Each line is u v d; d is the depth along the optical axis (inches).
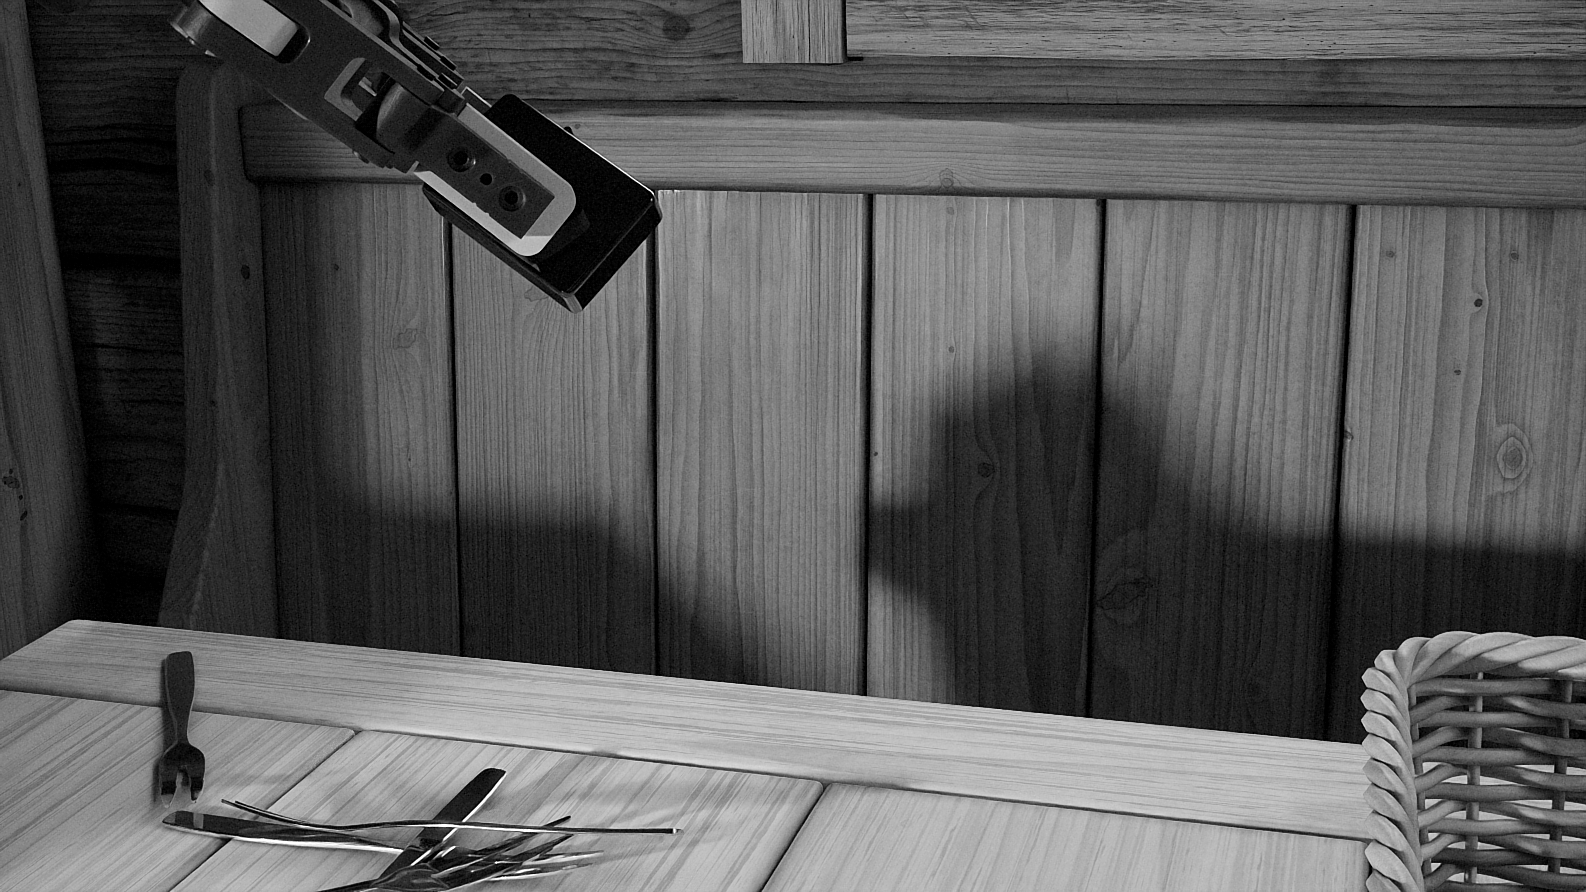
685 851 23.21
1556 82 44.06
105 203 56.34
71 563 57.95
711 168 48.10
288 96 17.82
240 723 27.08
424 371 52.22
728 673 51.11
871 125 46.61
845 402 48.92
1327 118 43.62
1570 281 43.49
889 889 22.21
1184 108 45.34
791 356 49.13
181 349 56.81
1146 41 45.66
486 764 25.62
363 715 27.22
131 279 56.61
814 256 48.51
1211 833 23.27
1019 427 47.72
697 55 49.77
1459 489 44.94
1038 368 47.34
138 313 56.86
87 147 55.88
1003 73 47.65
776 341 49.18
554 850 23.32
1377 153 43.43
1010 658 48.79
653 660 51.76
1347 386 45.34
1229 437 46.28
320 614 54.45
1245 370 45.90
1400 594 45.73
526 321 51.10
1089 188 45.52
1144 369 46.59
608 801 24.50
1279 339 45.55
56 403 56.87
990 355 47.63
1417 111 43.68
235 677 28.64
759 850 23.18
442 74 19.19
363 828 23.16
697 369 49.93
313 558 54.21
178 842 23.78
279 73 17.68
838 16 47.57
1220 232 45.54
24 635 56.10
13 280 54.79
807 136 47.15
